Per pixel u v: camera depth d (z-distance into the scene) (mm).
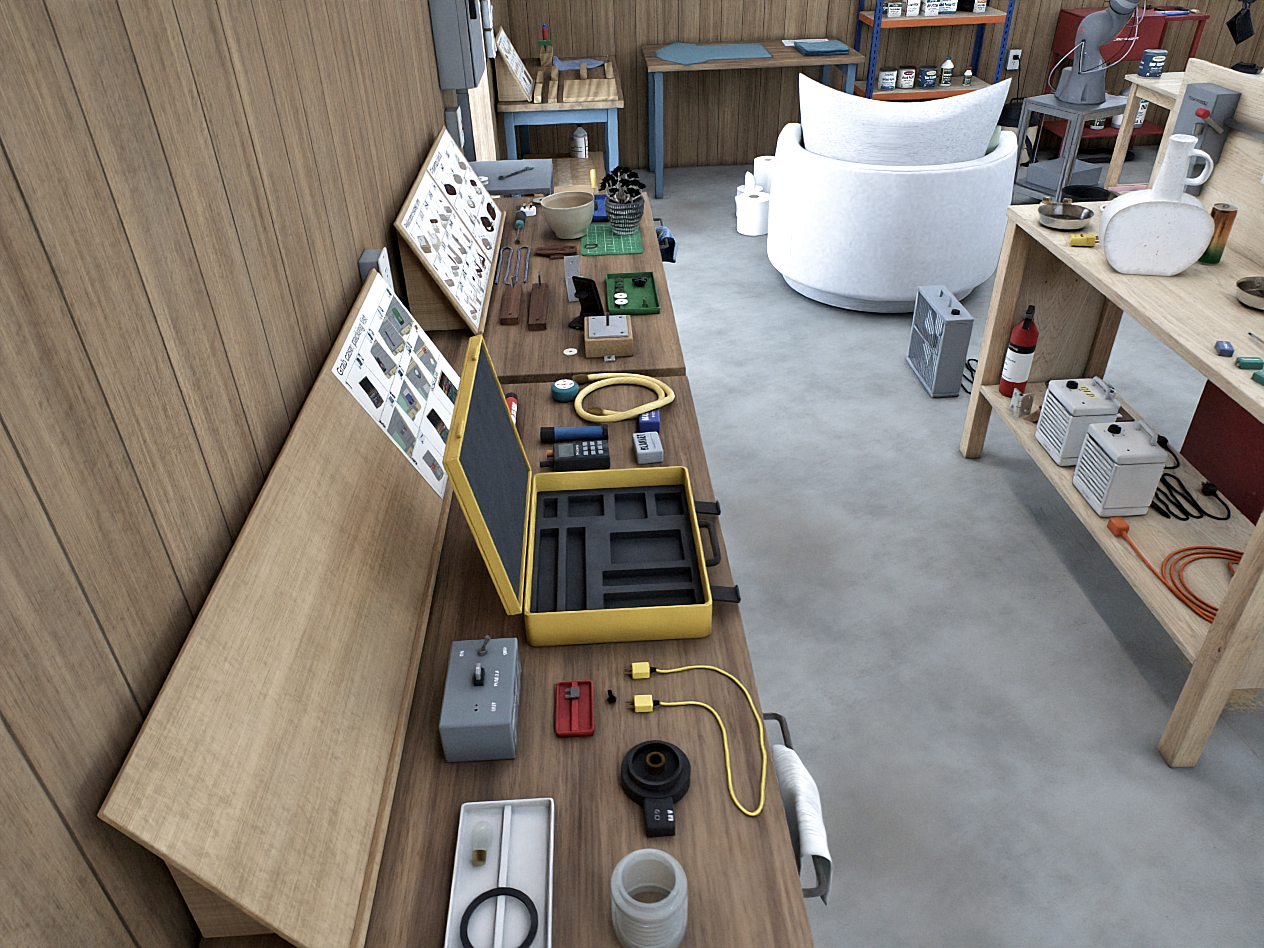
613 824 1076
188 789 858
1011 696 2356
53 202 803
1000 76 5840
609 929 972
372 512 1378
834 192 3953
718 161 6461
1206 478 2815
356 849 1023
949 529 2939
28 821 729
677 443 1772
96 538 842
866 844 2017
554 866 1034
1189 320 2116
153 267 976
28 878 727
